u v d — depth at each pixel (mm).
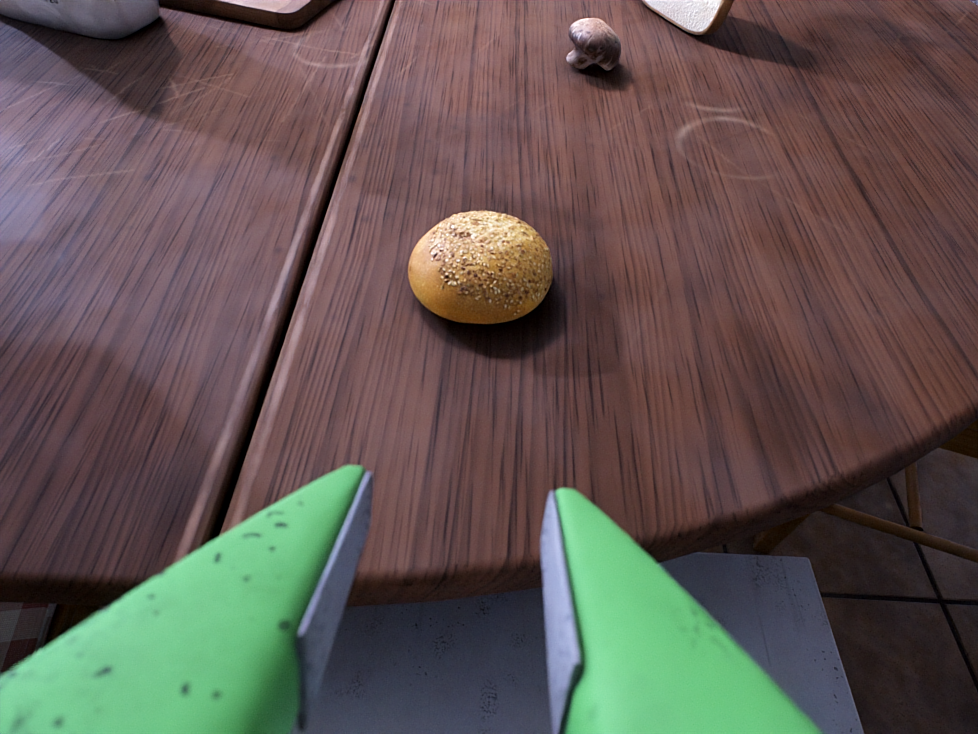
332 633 95
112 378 289
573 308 327
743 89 485
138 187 383
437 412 282
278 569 87
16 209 365
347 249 351
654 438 276
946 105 477
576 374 298
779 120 457
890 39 550
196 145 414
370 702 382
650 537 248
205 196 379
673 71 501
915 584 1004
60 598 241
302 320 315
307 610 84
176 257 343
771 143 436
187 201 375
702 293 337
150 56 490
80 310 316
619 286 339
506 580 241
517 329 316
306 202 379
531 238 314
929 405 293
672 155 423
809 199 395
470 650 403
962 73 512
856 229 377
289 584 85
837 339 318
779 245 365
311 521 99
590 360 304
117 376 290
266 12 522
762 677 79
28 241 348
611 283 340
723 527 254
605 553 99
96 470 259
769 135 443
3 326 307
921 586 1003
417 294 312
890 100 480
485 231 308
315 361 299
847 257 360
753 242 366
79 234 353
